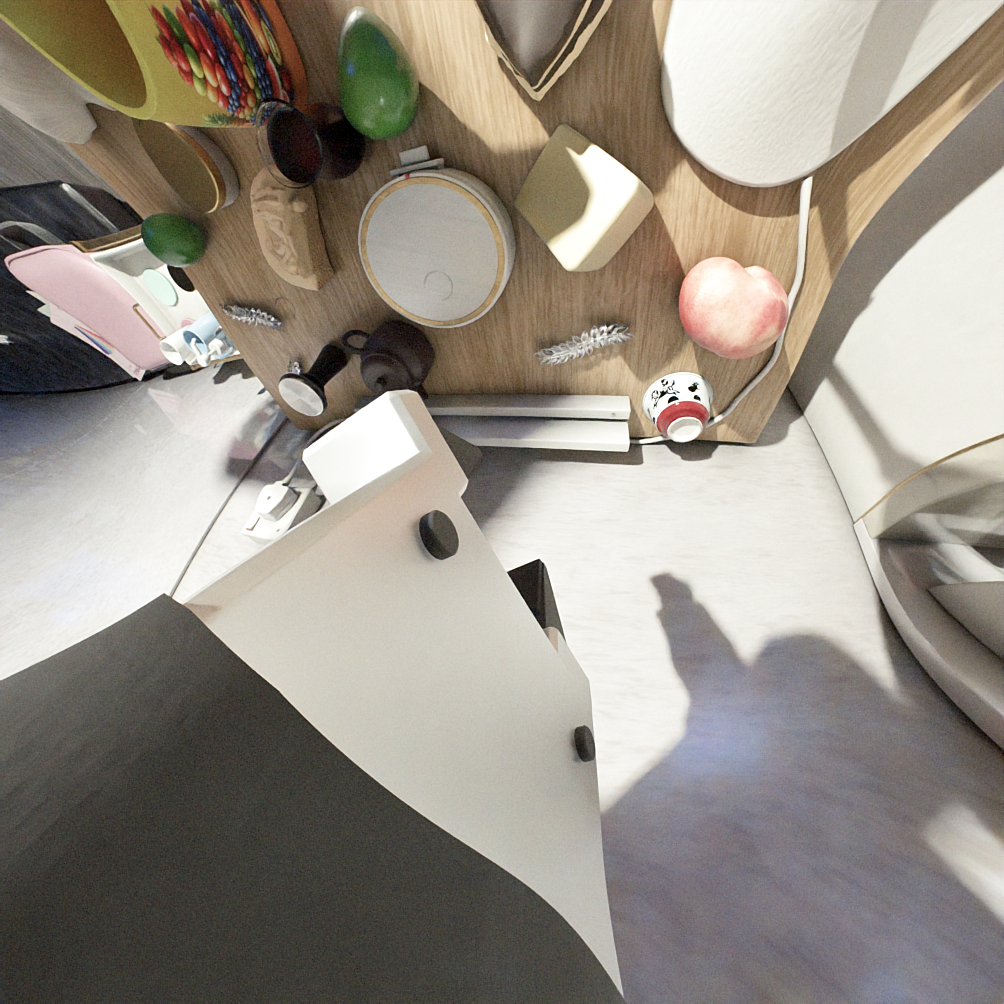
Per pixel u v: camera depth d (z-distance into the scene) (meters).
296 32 0.163
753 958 0.154
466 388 0.420
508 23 0.122
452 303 0.287
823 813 0.177
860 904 0.161
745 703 0.235
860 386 0.298
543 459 0.449
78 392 1.223
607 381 0.372
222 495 0.494
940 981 0.153
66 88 0.198
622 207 0.179
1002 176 0.206
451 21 0.150
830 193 0.174
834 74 0.135
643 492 0.393
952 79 0.147
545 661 0.052
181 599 0.382
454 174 0.208
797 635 0.258
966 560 0.244
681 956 0.155
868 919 0.159
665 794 0.205
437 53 0.160
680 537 0.349
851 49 0.132
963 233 0.212
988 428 0.191
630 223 0.197
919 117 0.152
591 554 0.354
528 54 0.127
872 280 0.267
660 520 0.366
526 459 0.453
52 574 0.440
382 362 0.328
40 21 0.128
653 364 0.341
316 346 0.401
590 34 0.134
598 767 0.229
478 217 0.223
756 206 0.195
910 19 0.129
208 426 0.654
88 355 0.949
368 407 0.057
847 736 0.198
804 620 0.265
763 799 0.186
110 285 0.585
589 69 0.155
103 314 0.666
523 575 0.105
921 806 0.177
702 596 0.305
